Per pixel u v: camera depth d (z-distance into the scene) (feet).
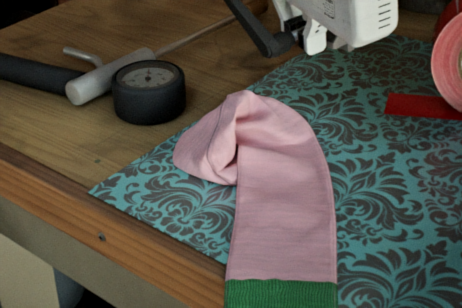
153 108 2.243
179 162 2.030
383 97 2.313
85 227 1.991
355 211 1.841
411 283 1.615
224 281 1.675
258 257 1.708
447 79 2.122
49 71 2.458
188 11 3.037
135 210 1.905
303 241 1.745
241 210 1.861
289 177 1.963
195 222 1.847
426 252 1.696
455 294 1.578
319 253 1.705
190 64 2.619
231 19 2.809
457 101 2.143
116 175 2.047
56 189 2.025
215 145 1.960
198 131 2.062
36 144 2.229
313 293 1.597
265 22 2.888
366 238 1.751
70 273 2.507
